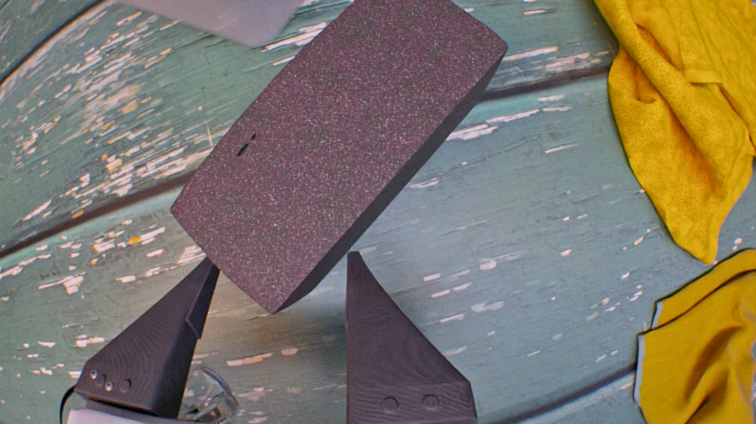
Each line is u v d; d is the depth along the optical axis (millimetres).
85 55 221
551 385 183
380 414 88
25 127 221
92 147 213
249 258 128
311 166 129
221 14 213
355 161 128
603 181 191
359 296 127
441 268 193
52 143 216
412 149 127
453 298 191
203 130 207
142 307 201
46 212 212
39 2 236
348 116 129
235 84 208
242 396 193
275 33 209
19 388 204
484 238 193
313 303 195
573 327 185
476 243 193
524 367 186
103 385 87
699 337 170
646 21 158
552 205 192
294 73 132
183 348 111
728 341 151
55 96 220
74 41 223
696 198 170
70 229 209
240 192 130
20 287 210
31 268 210
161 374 95
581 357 184
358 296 127
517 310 188
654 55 148
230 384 194
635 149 179
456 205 195
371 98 129
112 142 211
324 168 128
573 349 184
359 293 128
